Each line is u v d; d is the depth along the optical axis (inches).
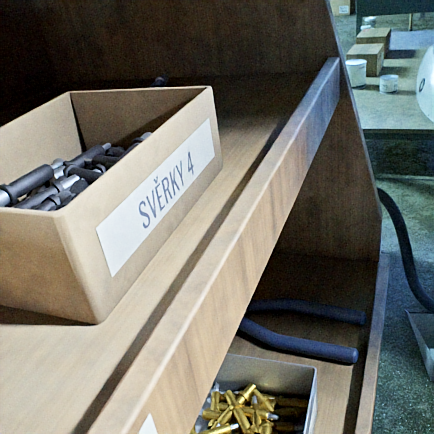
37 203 9.82
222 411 15.80
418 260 55.38
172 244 9.21
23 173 11.08
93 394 6.29
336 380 16.92
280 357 18.23
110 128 12.48
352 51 99.58
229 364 16.24
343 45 155.79
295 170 12.00
